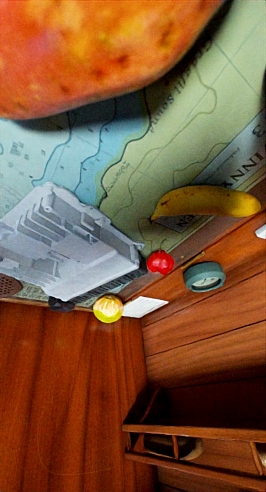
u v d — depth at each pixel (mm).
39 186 232
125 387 550
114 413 501
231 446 379
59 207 238
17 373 435
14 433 385
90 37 87
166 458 381
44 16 85
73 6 79
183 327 548
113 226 300
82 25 84
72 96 121
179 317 570
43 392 443
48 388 452
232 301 457
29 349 471
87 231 263
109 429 477
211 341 471
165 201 247
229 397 406
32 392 433
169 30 91
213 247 389
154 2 79
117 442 472
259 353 385
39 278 349
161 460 382
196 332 511
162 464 377
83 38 88
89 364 529
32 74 107
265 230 343
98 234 280
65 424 436
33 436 398
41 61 100
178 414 487
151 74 110
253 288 428
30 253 307
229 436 301
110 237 300
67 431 431
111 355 575
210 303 502
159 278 473
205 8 91
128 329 654
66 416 444
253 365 388
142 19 83
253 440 277
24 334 481
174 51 102
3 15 91
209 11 95
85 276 341
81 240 273
